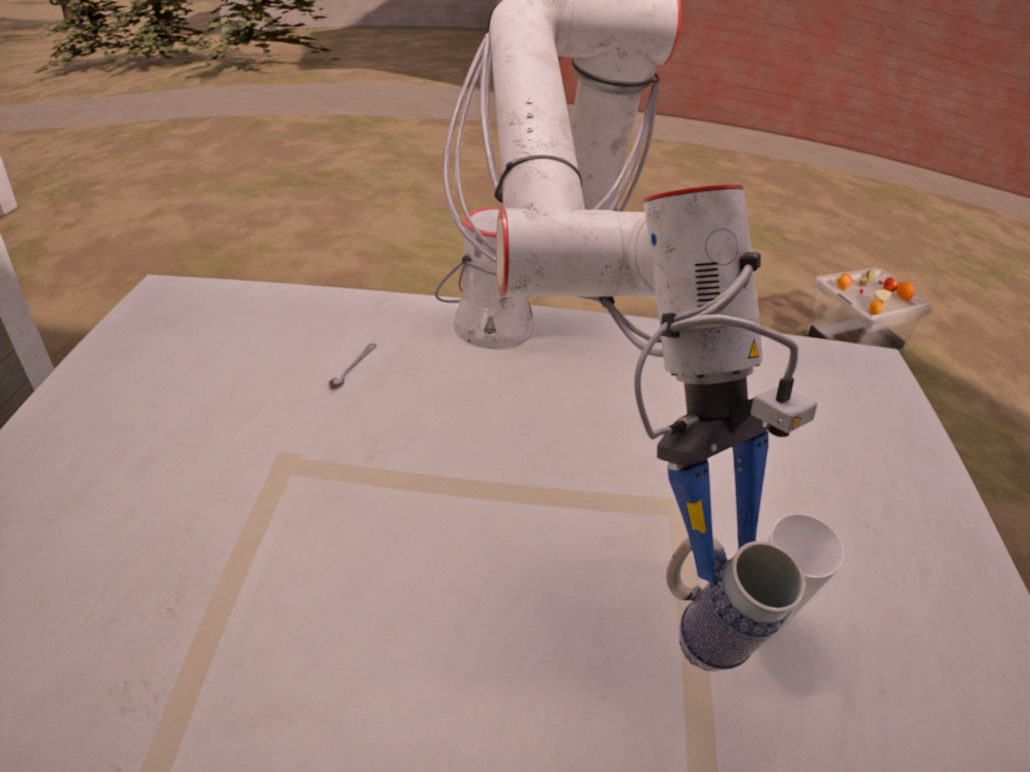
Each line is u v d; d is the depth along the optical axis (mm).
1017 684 581
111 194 3980
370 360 1036
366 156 4581
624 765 539
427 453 874
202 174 4258
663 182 4478
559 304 2967
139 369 978
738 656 483
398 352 1059
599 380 1030
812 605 693
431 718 572
